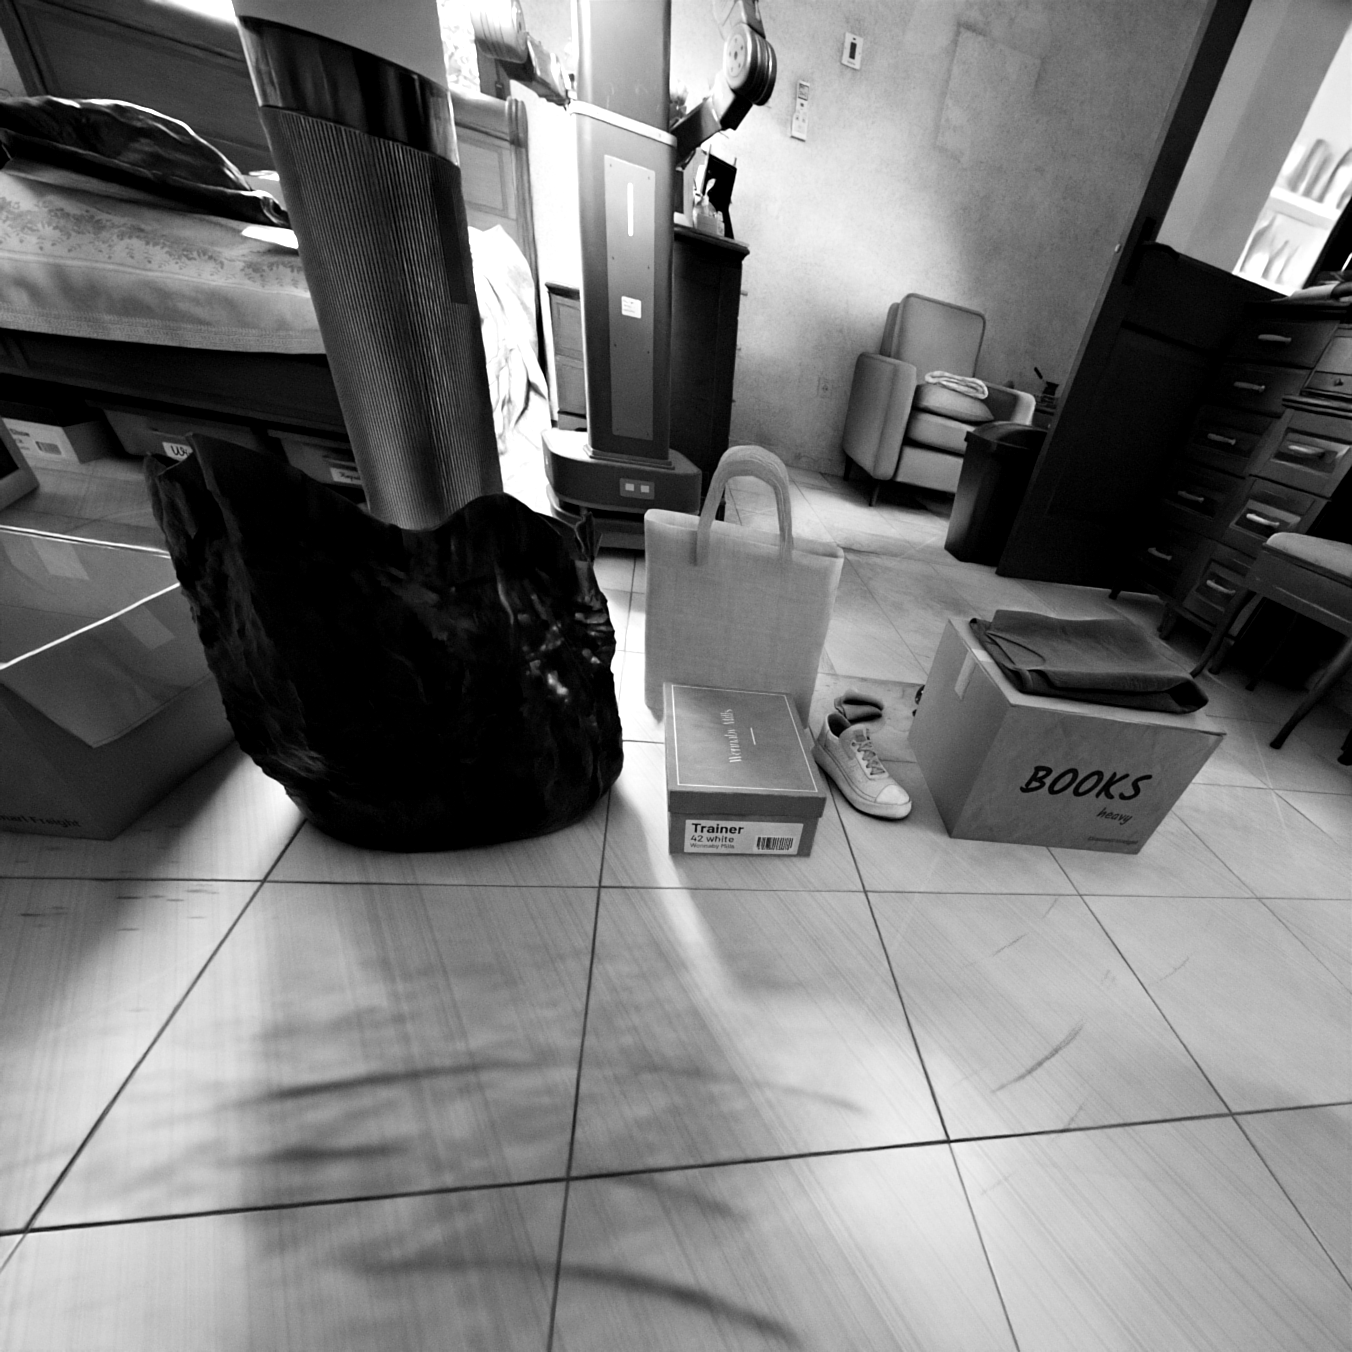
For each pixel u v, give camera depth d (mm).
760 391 3418
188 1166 519
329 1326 462
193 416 1595
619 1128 610
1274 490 1931
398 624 618
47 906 669
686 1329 501
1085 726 952
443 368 966
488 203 2667
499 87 2548
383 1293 482
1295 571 1660
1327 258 2116
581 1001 708
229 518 530
